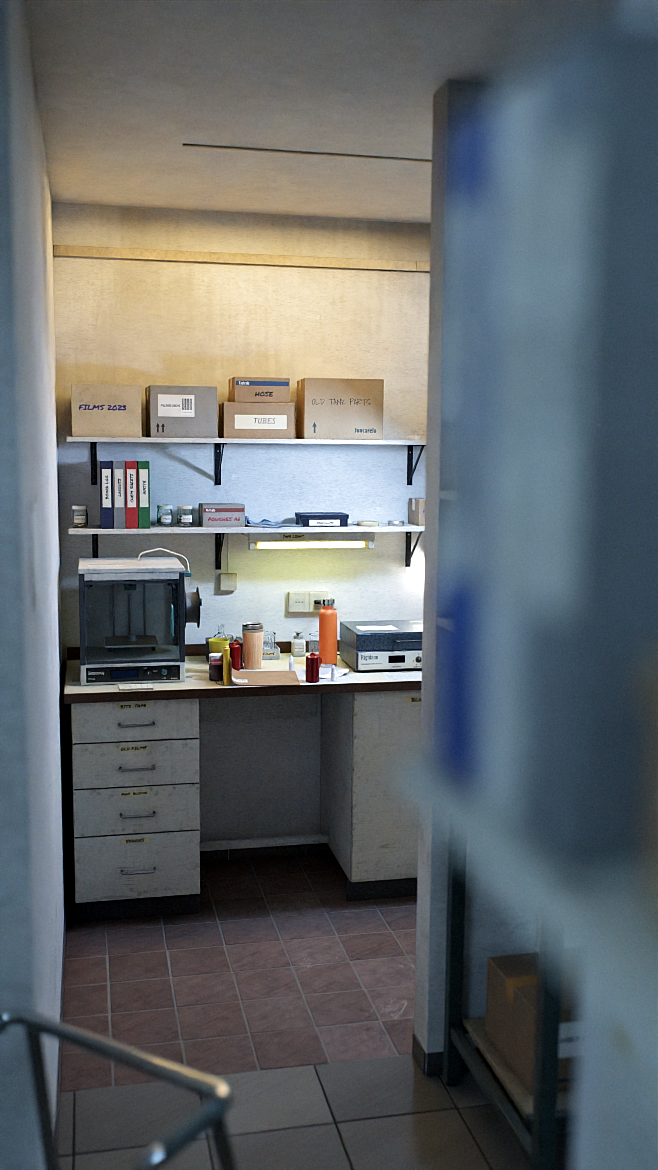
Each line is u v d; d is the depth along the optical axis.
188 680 4.174
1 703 1.877
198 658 4.605
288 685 4.092
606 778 0.405
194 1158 2.799
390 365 4.689
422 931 3.179
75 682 4.122
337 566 4.753
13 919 1.928
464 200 0.499
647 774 0.409
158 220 4.417
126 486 4.292
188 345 4.504
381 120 3.195
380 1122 2.956
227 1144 1.657
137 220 4.401
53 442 3.868
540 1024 2.452
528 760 0.439
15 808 1.905
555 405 0.406
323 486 4.696
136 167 3.764
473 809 0.485
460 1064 3.115
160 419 4.290
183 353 4.504
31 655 2.093
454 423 0.518
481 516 0.491
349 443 4.441
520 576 0.445
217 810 4.780
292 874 4.660
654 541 0.397
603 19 0.370
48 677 2.955
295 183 3.973
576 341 0.388
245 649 4.381
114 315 4.429
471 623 0.501
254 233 4.502
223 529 4.379
